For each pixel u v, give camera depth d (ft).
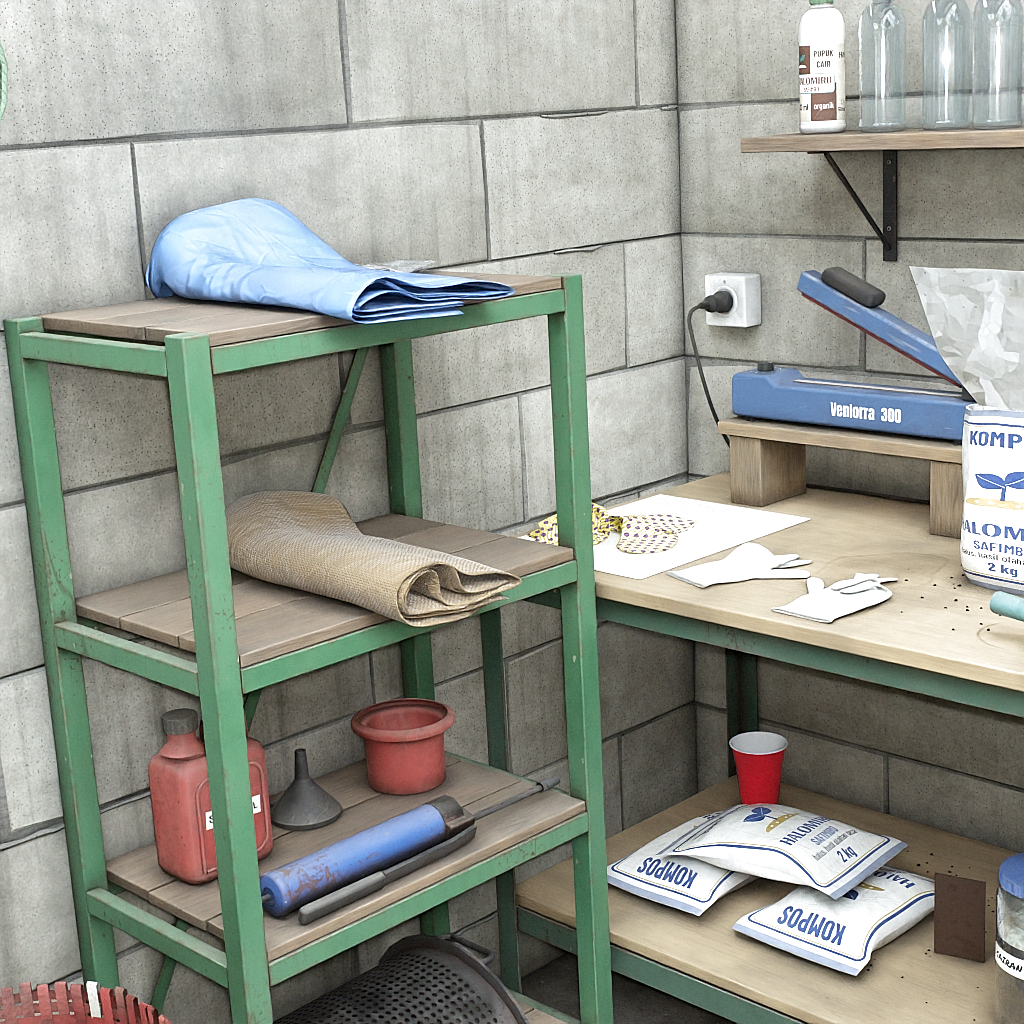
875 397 8.220
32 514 6.837
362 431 8.101
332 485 8.005
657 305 9.507
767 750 9.495
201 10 7.167
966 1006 7.323
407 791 7.857
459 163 8.312
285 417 7.759
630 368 9.429
